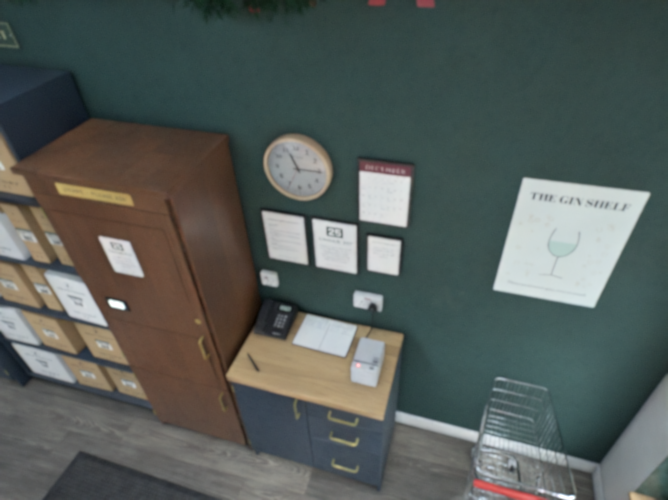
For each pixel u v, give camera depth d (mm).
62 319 2766
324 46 1621
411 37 1519
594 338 2116
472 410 2753
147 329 2293
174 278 1949
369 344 2257
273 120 1873
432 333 2419
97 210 1813
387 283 2279
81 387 3212
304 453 2649
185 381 2549
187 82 1878
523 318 2165
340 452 2506
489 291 2120
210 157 1850
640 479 2210
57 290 2476
